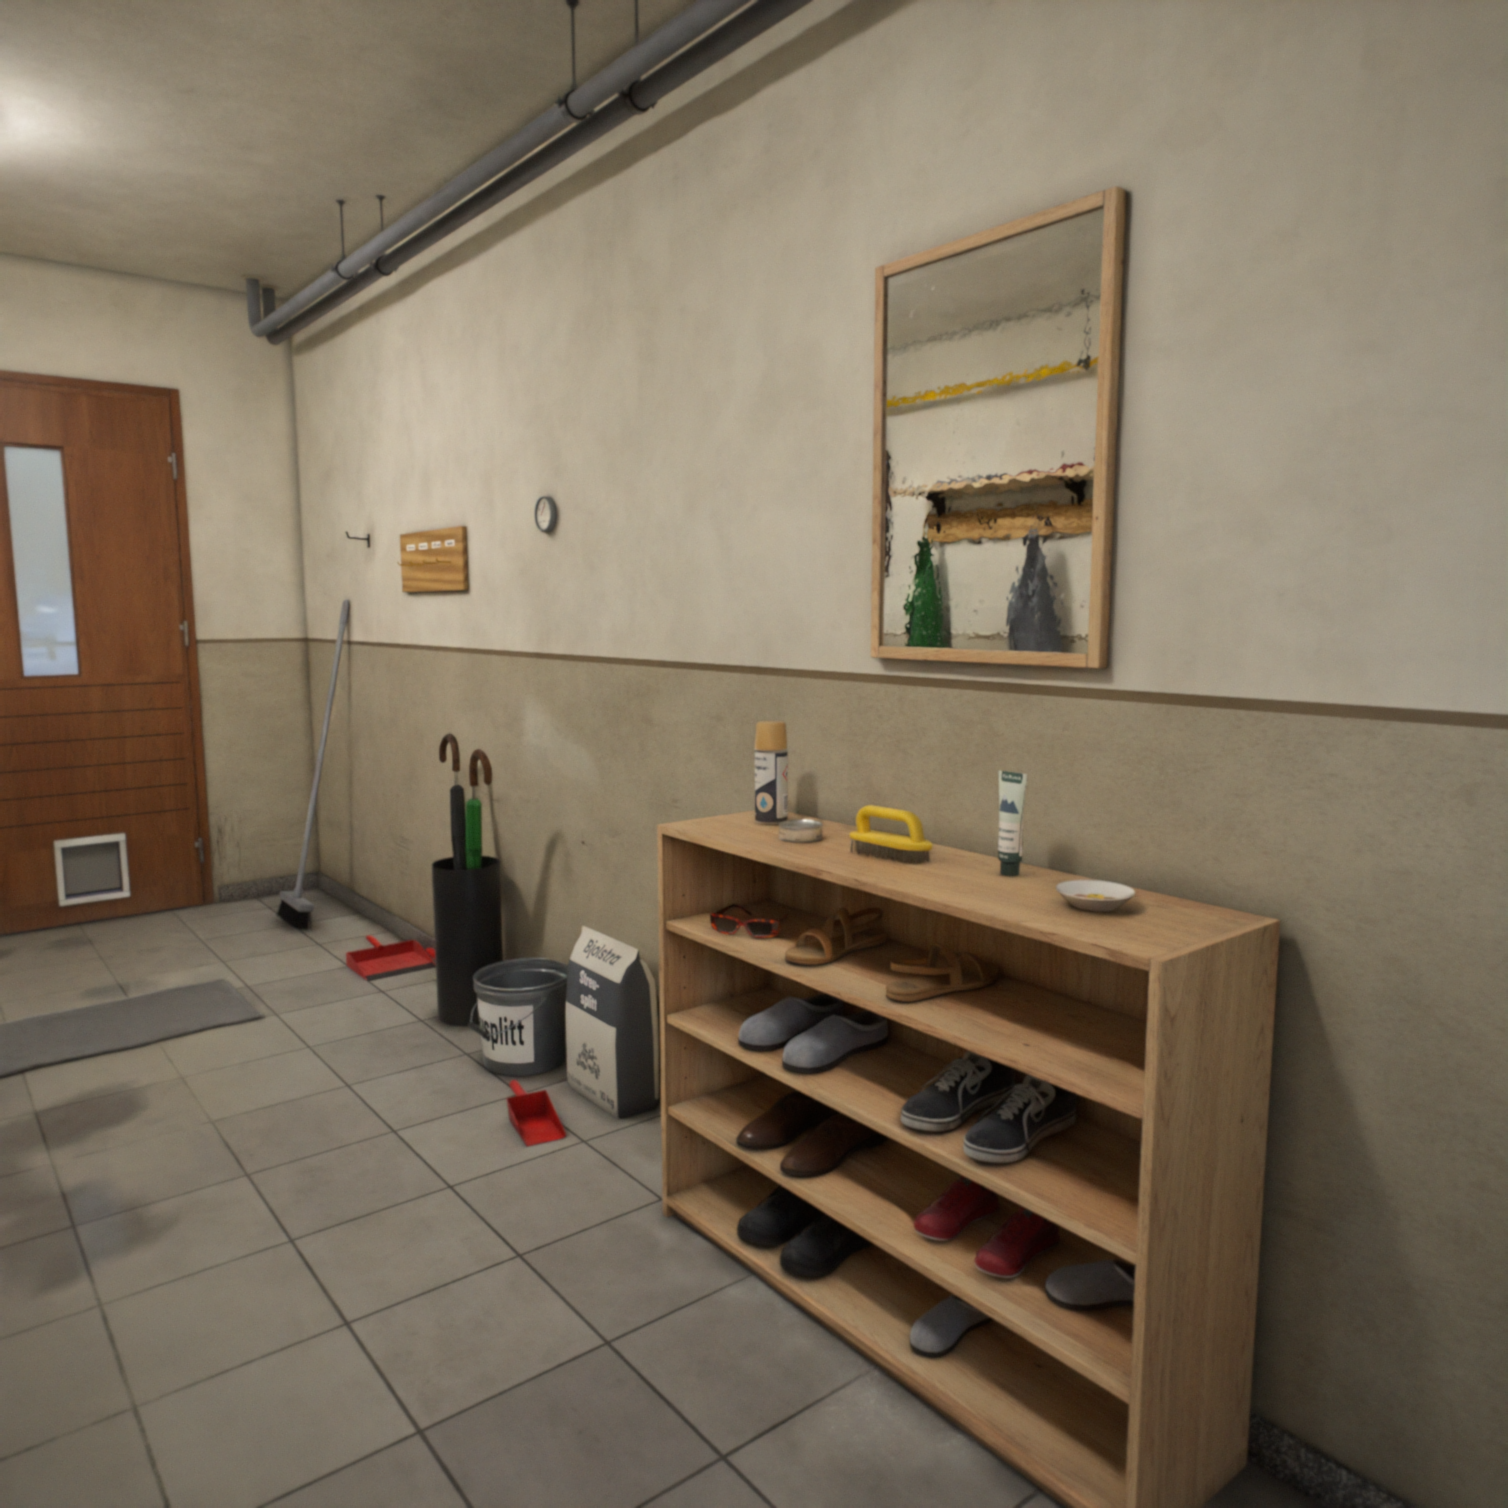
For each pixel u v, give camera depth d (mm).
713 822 2209
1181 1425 1486
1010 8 1758
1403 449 1366
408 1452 1649
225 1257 2146
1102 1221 1477
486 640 3445
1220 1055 1449
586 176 2772
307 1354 1866
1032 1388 1717
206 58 2620
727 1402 1752
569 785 3104
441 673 3739
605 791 2951
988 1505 1550
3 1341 1901
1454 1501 1421
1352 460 1413
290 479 4754
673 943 2223
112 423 4304
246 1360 1852
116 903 4482
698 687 2578
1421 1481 1451
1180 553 1608
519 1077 2967
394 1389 1783
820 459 2189
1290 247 1451
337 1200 2352
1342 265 1403
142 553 4413
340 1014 3430
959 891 1669
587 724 2997
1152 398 1622
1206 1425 1531
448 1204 2336
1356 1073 1473
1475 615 1320
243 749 4747
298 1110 2774
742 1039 2052
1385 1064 1443
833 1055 1972
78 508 4263
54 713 4283
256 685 4753
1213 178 1524
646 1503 1555
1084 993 1755
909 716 2058
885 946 2038
